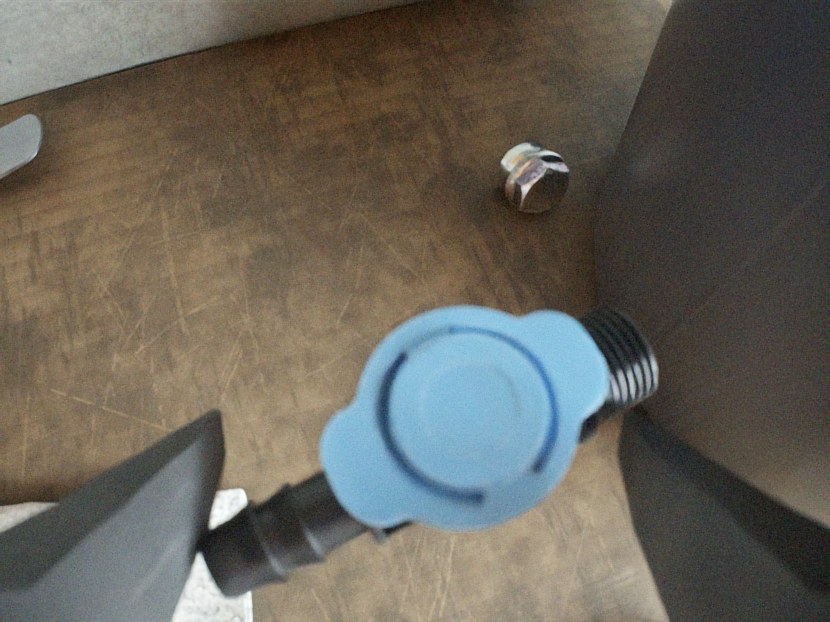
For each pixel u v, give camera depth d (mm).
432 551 222
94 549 82
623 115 299
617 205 230
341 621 211
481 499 98
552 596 218
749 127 134
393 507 94
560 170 255
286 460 231
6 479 221
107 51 283
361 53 304
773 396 163
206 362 243
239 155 278
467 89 299
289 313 252
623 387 120
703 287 172
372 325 252
